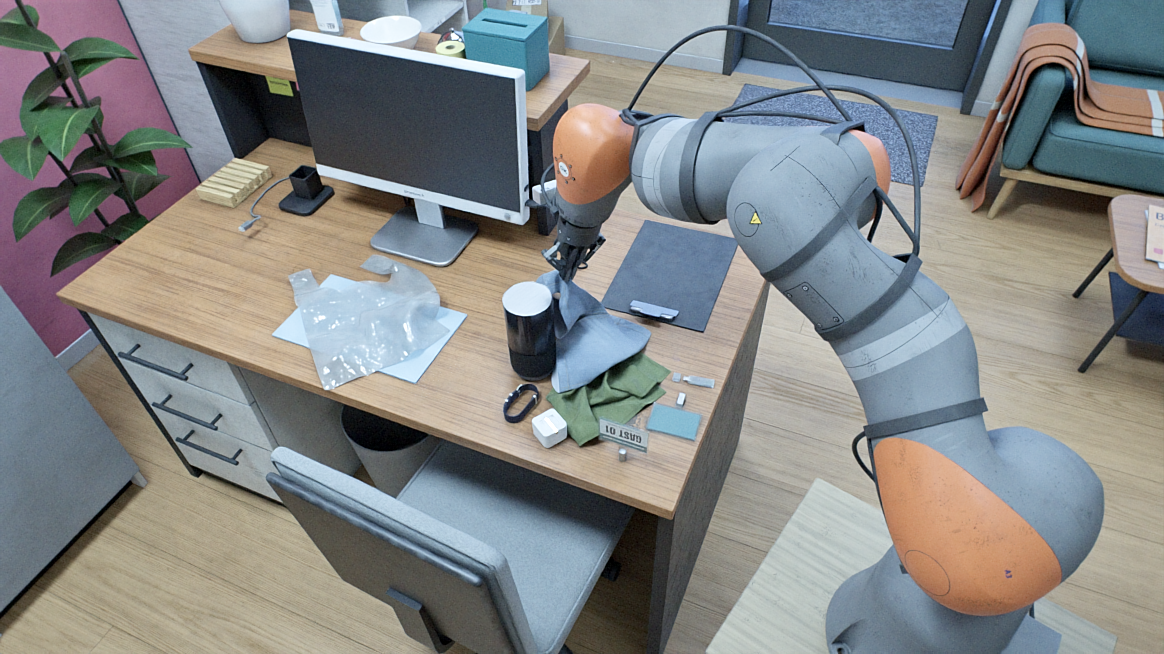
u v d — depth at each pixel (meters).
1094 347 2.480
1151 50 2.774
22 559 1.905
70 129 1.832
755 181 0.826
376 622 1.920
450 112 1.538
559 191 1.220
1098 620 1.860
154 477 2.253
